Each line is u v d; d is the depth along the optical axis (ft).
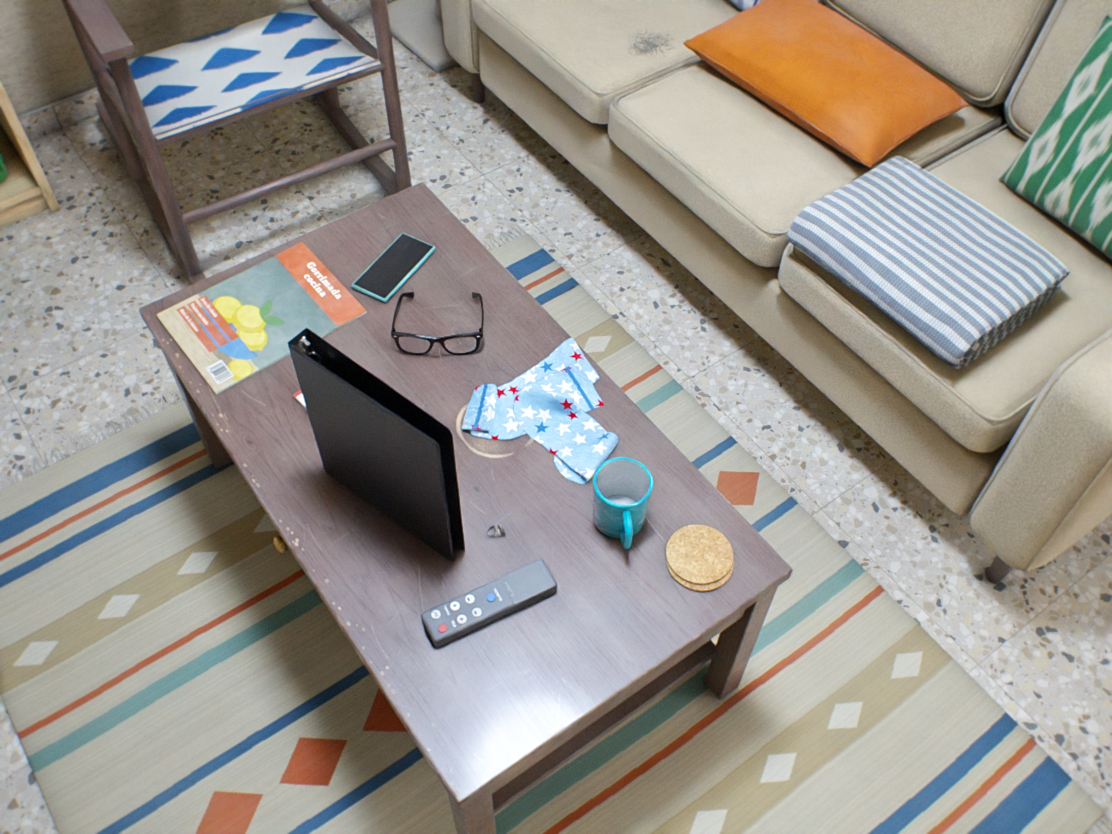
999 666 6.059
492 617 4.587
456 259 5.981
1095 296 5.925
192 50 7.632
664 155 6.707
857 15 7.339
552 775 5.625
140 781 5.565
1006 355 5.634
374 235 6.090
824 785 5.612
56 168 8.565
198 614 6.160
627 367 7.347
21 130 7.636
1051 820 5.511
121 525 6.515
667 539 4.896
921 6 6.835
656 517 4.967
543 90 7.779
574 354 5.505
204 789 5.547
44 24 8.235
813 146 6.588
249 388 5.397
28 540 6.439
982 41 6.595
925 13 6.827
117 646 6.029
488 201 8.389
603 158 7.527
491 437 5.220
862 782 5.624
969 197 5.982
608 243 8.121
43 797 5.523
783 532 6.560
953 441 5.855
